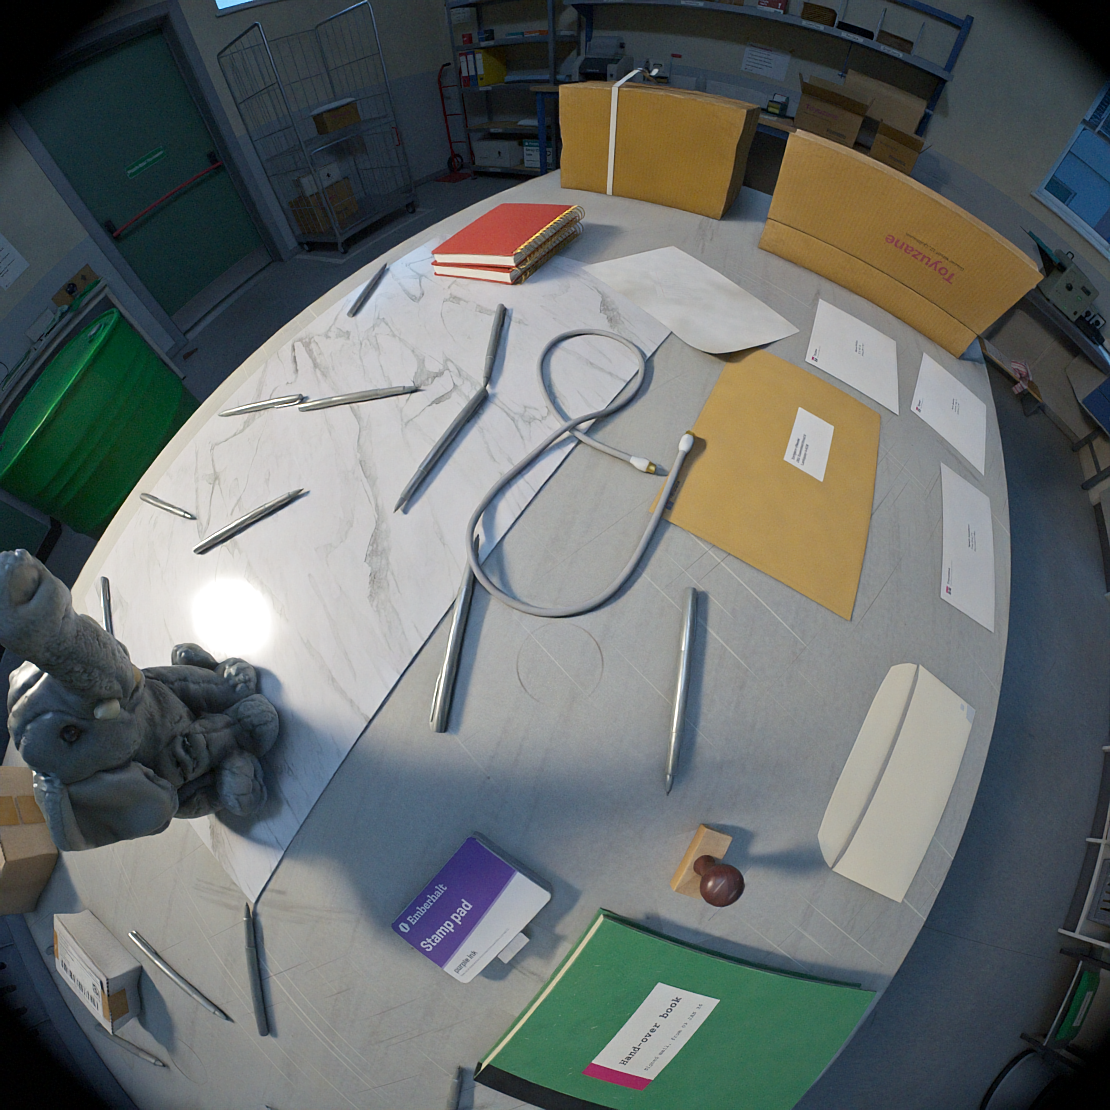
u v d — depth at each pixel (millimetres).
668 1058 156
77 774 102
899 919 205
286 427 412
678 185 606
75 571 1158
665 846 256
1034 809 755
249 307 1904
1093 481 1276
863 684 299
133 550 350
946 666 300
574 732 292
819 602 328
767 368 442
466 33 1324
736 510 361
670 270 534
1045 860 648
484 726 293
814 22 658
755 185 1924
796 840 251
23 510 958
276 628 317
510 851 255
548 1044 166
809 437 399
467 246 487
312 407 415
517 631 323
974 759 259
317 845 247
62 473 447
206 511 369
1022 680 970
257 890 219
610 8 1092
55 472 428
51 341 770
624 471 381
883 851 231
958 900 681
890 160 1016
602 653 316
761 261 572
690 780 276
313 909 221
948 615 320
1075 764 783
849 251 493
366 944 213
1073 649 991
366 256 2016
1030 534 1230
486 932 214
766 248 587
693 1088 139
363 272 562
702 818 264
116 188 802
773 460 384
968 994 486
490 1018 191
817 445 395
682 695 292
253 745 247
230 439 411
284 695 294
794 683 303
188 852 224
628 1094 140
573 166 644
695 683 306
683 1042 163
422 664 311
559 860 253
